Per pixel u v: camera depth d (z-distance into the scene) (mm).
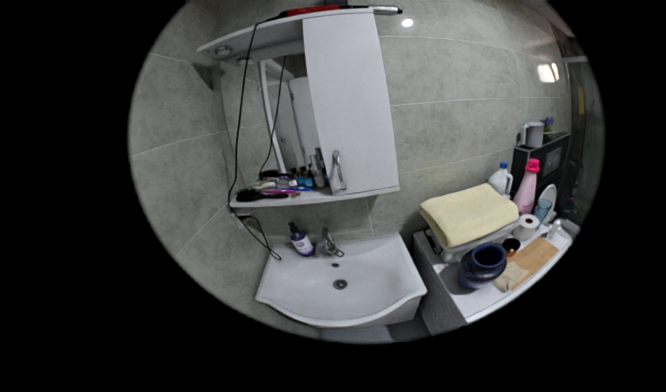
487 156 712
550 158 662
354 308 364
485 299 235
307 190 527
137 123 153
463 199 592
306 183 538
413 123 626
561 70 717
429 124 636
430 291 488
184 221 252
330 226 673
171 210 221
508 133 708
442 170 686
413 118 622
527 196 522
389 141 468
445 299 336
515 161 726
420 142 645
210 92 483
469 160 698
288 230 653
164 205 202
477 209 509
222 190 482
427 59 584
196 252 231
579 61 509
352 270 580
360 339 380
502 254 294
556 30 648
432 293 463
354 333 447
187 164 340
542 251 308
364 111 443
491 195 566
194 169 367
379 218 694
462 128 660
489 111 665
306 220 652
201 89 428
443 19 554
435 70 596
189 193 316
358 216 678
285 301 346
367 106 441
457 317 221
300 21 380
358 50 407
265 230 639
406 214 710
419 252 627
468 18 563
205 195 385
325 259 581
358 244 675
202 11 303
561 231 543
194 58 361
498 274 250
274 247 643
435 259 508
